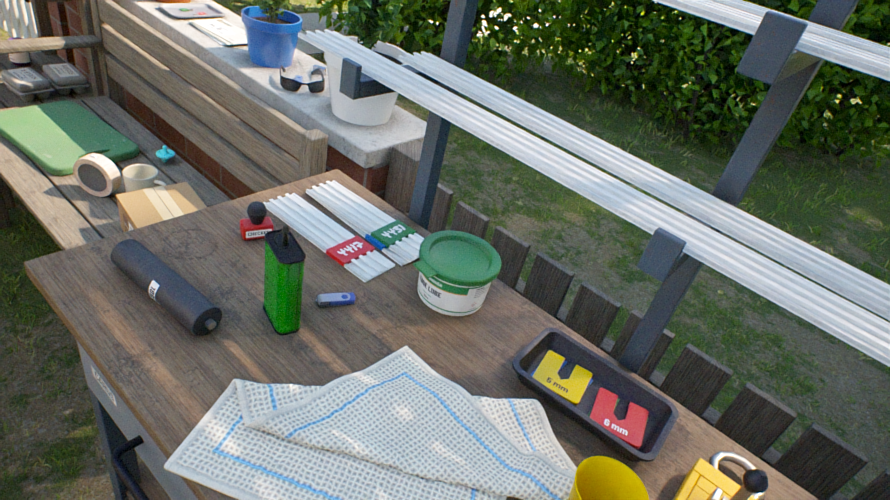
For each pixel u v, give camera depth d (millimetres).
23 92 1928
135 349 686
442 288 823
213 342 720
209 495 563
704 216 612
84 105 1872
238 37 1773
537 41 4122
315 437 622
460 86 798
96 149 1627
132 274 748
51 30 2250
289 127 1337
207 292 789
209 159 1965
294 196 1026
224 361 699
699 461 684
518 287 1305
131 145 1683
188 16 1838
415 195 1021
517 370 750
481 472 632
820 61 572
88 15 1900
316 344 753
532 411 712
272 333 753
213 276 817
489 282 825
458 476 619
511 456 663
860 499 933
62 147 1599
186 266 822
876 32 3786
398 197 1461
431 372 750
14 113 1691
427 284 840
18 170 1518
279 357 722
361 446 622
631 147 3786
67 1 2278
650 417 767
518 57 4238
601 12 4112
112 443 970
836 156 4584
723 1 546
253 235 896
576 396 760
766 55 425
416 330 814
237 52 1706
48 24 2232
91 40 1839
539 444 693
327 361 733
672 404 758
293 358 726
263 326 759
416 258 940
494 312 882
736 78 3755
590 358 807
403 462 622
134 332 707
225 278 819
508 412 708
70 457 1351
